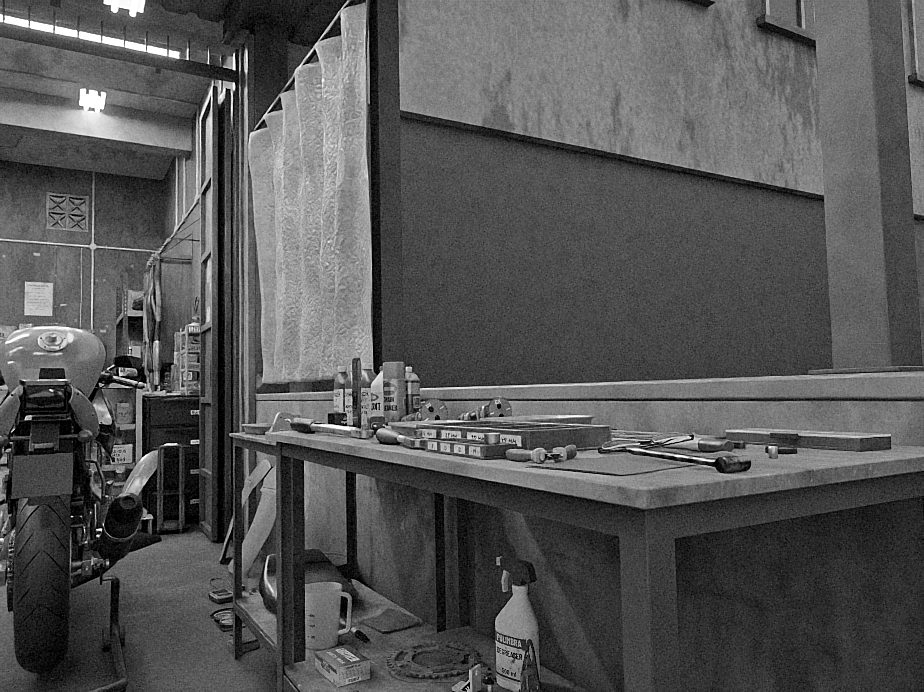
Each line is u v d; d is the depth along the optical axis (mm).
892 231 1046
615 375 5983
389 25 2727
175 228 6957
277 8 4152
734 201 6894
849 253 1077
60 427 2237
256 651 2441
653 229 6315
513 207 5550
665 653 618
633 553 628
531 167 5671
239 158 4401
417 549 2281
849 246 1077
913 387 962
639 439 1109
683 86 6497
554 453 799
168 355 6092
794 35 7310
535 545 1721
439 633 1818
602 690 1504
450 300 5206
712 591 1256
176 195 7006
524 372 5499
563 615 1622
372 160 2730
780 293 7172
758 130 7008
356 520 2610
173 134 6238
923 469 809
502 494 823
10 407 2154
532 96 5602
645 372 6150
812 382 1090
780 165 7150
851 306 1073
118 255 7811
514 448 889
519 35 5576
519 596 1468
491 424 1180
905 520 972
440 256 5194
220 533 4405
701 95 6614
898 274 1047
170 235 7468
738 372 6764
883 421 1000
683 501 613
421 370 5053
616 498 619
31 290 7371
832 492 761
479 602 1944
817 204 7589
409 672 1555
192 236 6211
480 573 1941
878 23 1064
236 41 4384
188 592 3200
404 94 5022
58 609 2039
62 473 2053
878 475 763
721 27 6823
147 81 5572
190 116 6282
